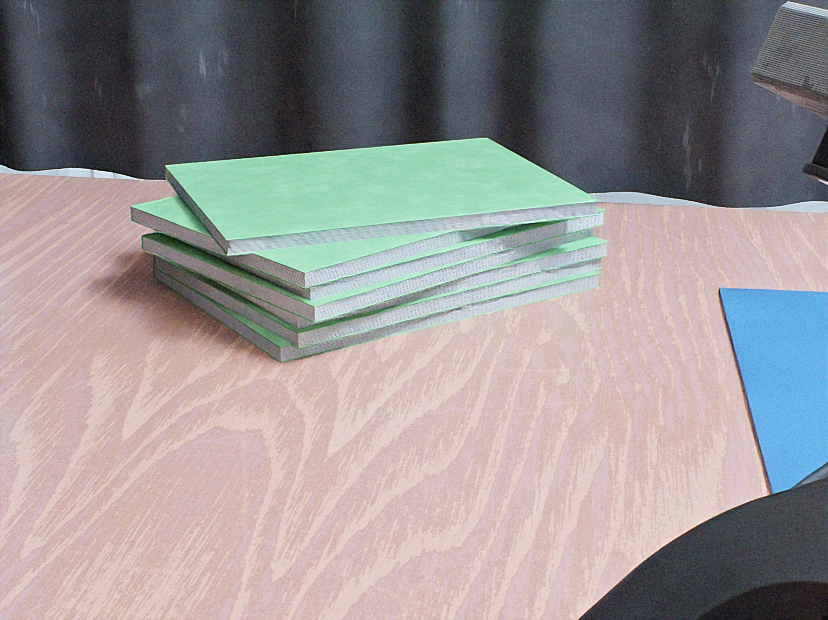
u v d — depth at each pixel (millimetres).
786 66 256
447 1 1047
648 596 309
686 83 1048
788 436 680
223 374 755
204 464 655
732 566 301
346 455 665
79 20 1111
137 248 959
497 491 632
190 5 1082
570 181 1086
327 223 798
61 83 1133
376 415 707
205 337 806
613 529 600
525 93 1067
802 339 799
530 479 643
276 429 691
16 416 704
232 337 806
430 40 1061
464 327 822
